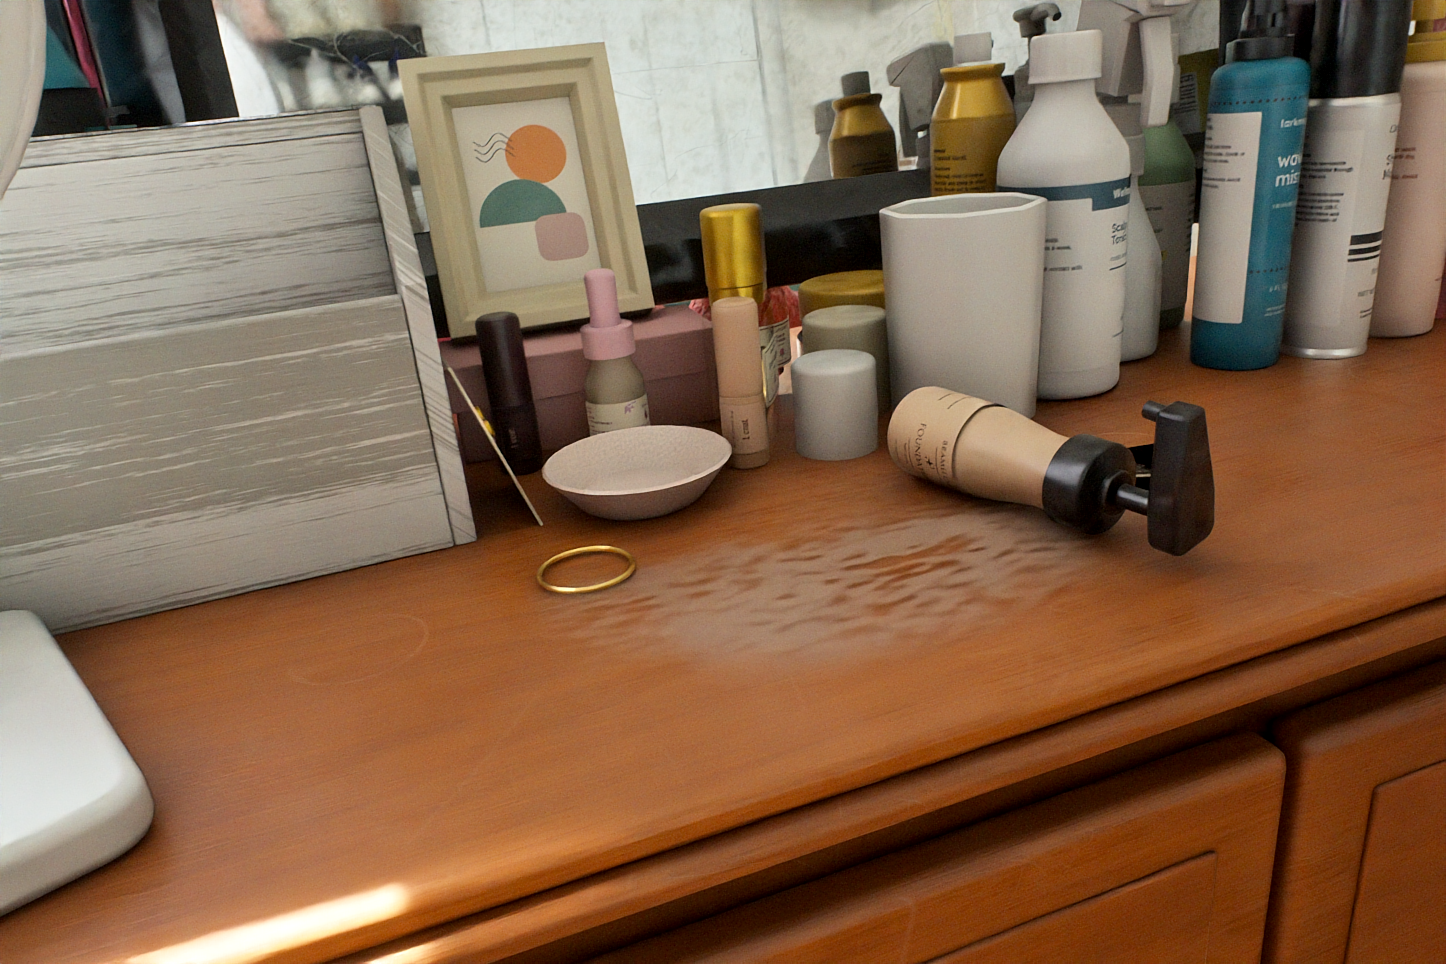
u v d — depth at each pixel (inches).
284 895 8.87
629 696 11.28
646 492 15.14
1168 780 11.67
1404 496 14.08
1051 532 14.03
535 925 8.93
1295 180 18.77
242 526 14.47
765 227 22.44
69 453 13.42
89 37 18.29
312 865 9.19
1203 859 11.87
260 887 8.99
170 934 8.56
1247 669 11.32
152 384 13.50
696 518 15.78
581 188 20.74
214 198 15.40
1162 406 12.18
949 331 17.03
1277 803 12.13
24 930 8.78
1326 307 19.86
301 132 15.52
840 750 10.01
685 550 14.72
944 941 10.89
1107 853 11.34
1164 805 11.47
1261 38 18.10
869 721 10.41
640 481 17.09
